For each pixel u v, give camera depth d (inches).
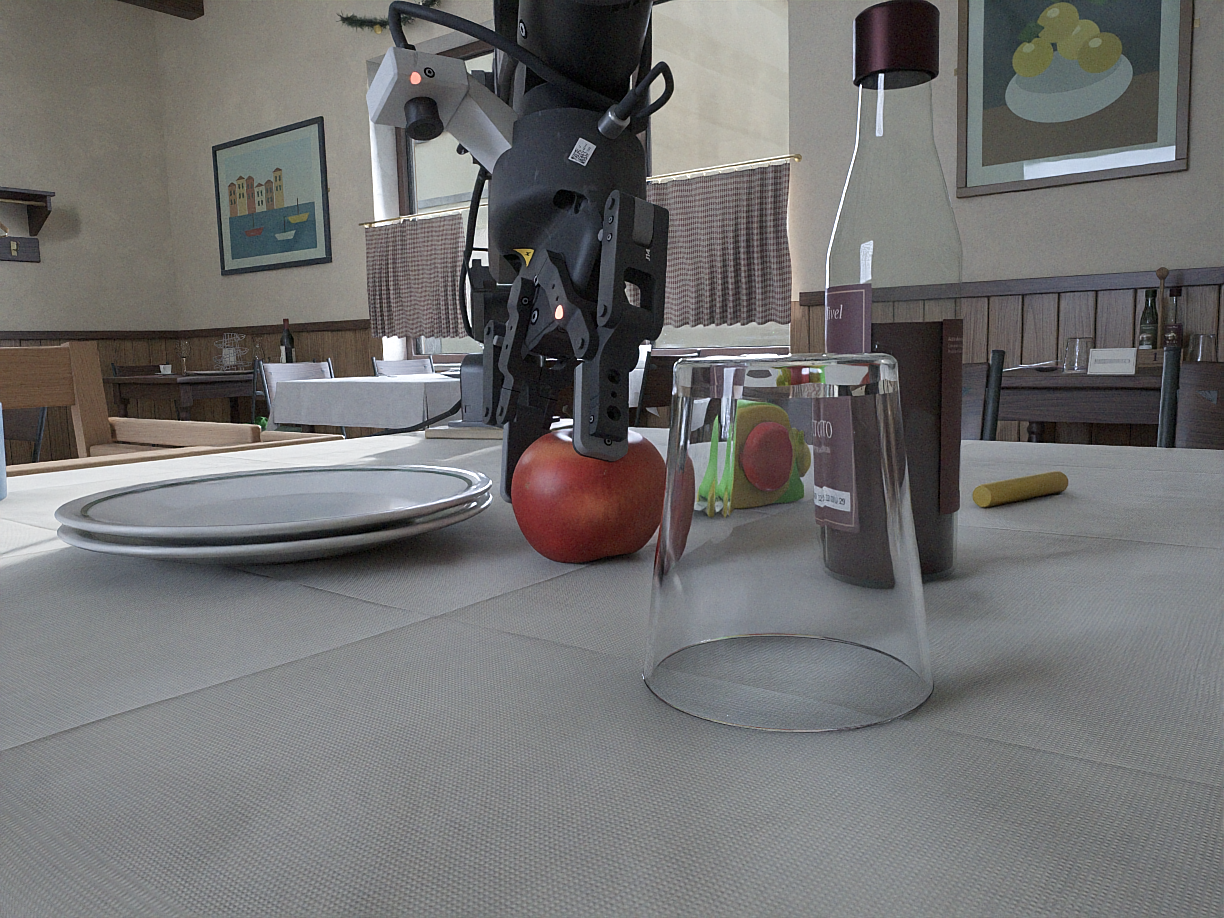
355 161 195.86
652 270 14.82
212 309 235.22
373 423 123.67
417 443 37.39
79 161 224.46
